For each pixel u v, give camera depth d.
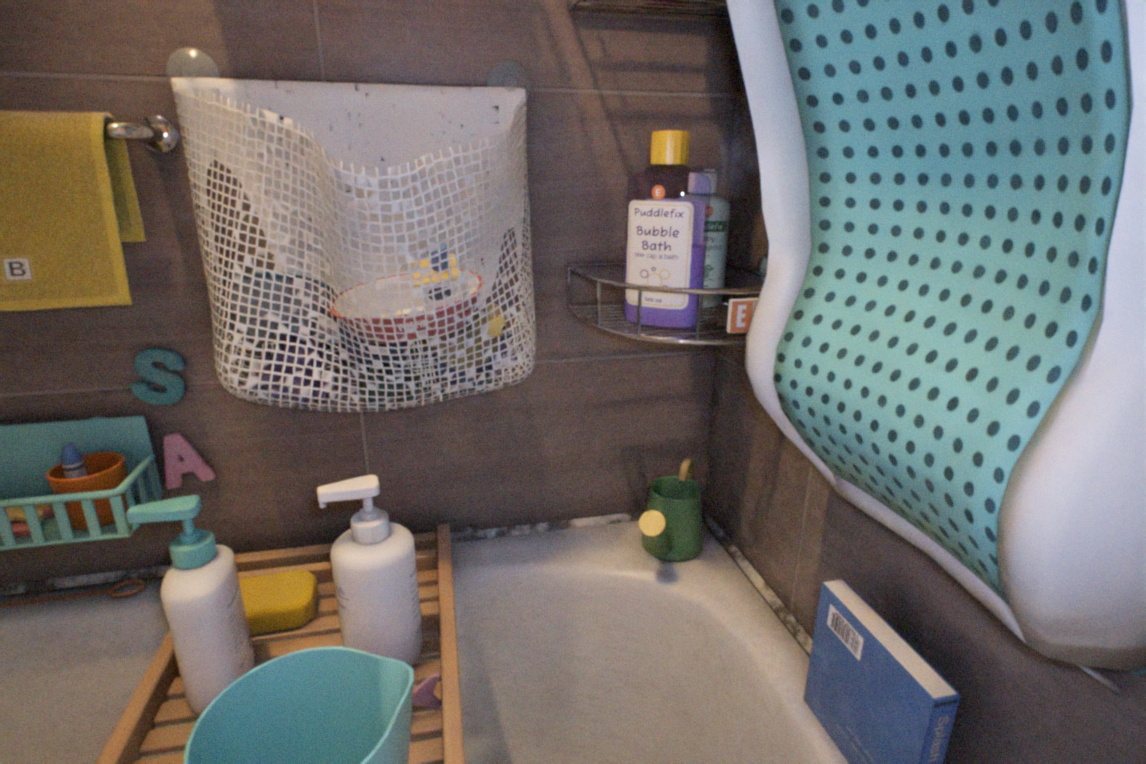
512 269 0.739
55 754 0.728
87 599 0.715
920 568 0.491
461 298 0.588
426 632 0.650
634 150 0.726
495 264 0.732
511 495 0.834
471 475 0.812
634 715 0.806
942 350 0.356
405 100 0.647
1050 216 0.297
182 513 0.511
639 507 0.884
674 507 0.770
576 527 0.860
